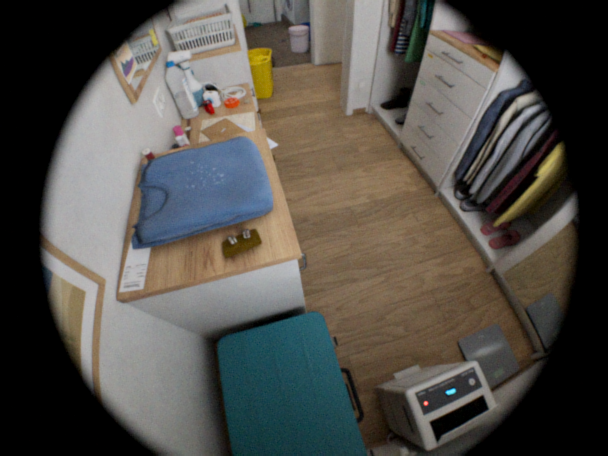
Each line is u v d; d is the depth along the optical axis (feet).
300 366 2.183
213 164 1.899
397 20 5.285
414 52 5.372
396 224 5.502
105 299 1.352
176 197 1.744
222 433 2.331
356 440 1.831
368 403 3.625
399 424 2.796
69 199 1.208
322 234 5.419
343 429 1.884
